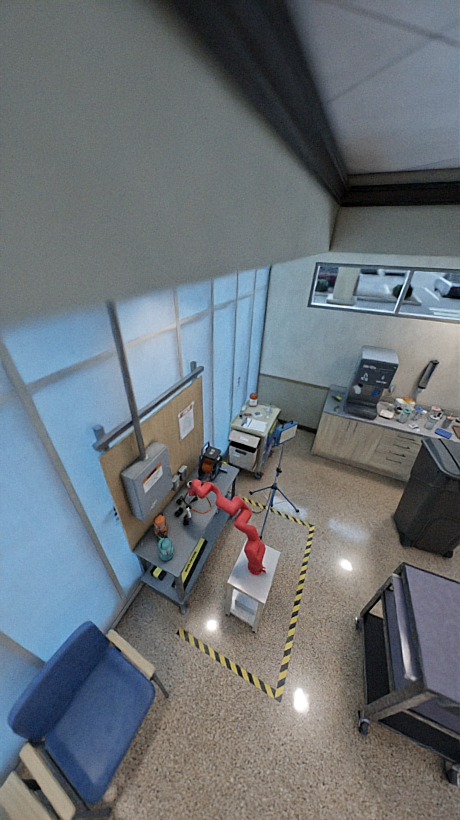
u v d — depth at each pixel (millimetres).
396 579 1763
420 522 2680
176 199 459
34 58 243
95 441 1517
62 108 273
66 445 1343
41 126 261
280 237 1044
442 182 1913
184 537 2128
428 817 1552
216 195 567
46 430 1219
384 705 1568
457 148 1497
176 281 519
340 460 4021
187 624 2304
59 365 1196
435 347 3222
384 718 1745
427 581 1674
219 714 1872
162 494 2000
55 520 1404
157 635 2237
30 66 242
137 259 415
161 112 384
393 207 2139
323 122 948
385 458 3563
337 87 929
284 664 2098
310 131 898
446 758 1613
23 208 265
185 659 2113
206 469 2517
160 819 1530
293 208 1101
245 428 3247
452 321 3044
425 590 1630
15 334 1002
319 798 1598
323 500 3432
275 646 2191
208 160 511
